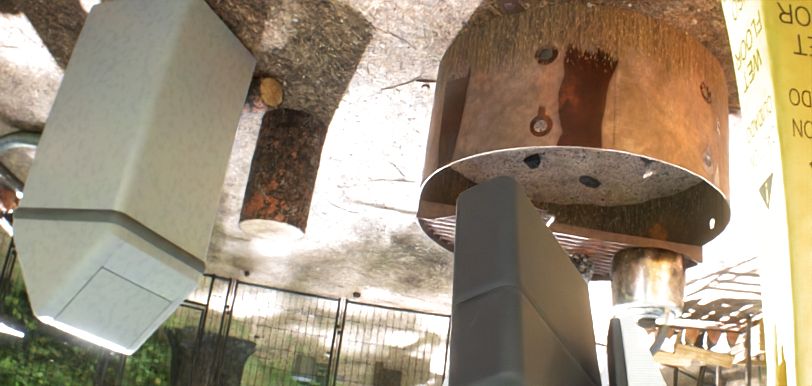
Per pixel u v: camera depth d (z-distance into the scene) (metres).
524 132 1.586
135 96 1.581
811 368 0.845
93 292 1.470
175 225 1.636
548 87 1.618
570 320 0.139
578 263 2.016
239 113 1.907
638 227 2.241
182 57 1.666
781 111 0.979
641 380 0.128
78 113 1.608
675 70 1.687
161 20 1.671
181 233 1.657
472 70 1.748
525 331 0.115
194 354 4.052
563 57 1.644
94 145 1.548
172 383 6.098
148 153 1.547
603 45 1.653
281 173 2.191
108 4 1.757
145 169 1.536
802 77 0.998
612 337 0.138
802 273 0.891
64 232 1.461
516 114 1.613
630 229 2.253
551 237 0.151
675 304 1.921
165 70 1.610
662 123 1.609
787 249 0.914
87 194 1.490
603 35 1.665
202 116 1.747
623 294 1.940
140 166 1.520
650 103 1.617
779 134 0.971
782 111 0.978
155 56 1.621
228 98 1.857
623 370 0.131
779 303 0.923
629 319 0.141
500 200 0.138
